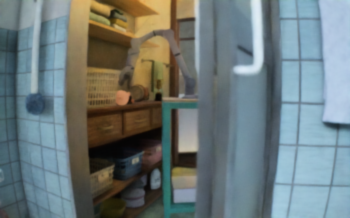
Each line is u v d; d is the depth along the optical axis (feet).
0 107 2.953
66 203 2.859
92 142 3.580
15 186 3.140
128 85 4.596
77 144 2.907
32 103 2.603
